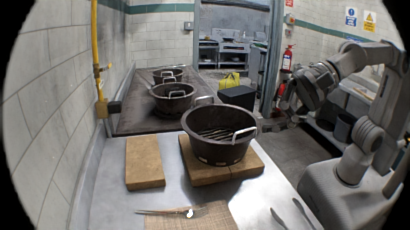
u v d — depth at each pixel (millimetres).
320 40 2313
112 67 983
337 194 382
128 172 483
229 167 531
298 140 2195
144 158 544
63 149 354
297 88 289
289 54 2147
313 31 2211
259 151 651
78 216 292
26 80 207
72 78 437
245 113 616
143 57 1825
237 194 477
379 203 309
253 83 4187
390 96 285
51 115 311
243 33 5529
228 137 626
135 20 1614
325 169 474
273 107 2598
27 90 213
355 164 374
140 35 1706
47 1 223
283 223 364
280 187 495
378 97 326
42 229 173
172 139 698
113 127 736
